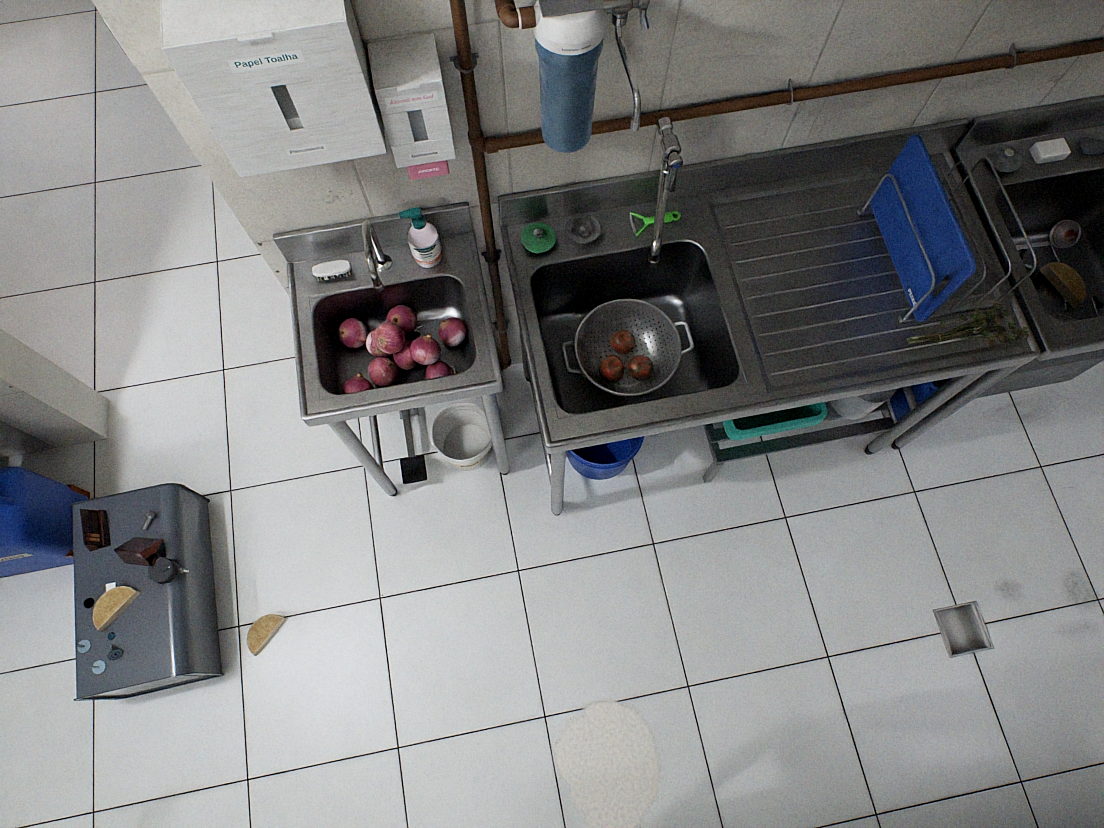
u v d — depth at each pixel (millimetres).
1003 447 2590
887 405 2399
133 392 2664
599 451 2585
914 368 1739
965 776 2250
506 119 1548
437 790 2241
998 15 1546
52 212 2912
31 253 2852
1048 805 2224
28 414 2332
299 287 1812
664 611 2411
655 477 2558
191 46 1104
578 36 1206
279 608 2416
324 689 2335
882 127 1821
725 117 1675
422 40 1308
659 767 2260
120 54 3171
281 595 2430
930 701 2320
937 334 1746
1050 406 2640
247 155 1327
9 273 2824
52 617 2409
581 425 1694
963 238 1552
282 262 1856
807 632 2389
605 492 2541
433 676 2347
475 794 2237
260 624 2373
